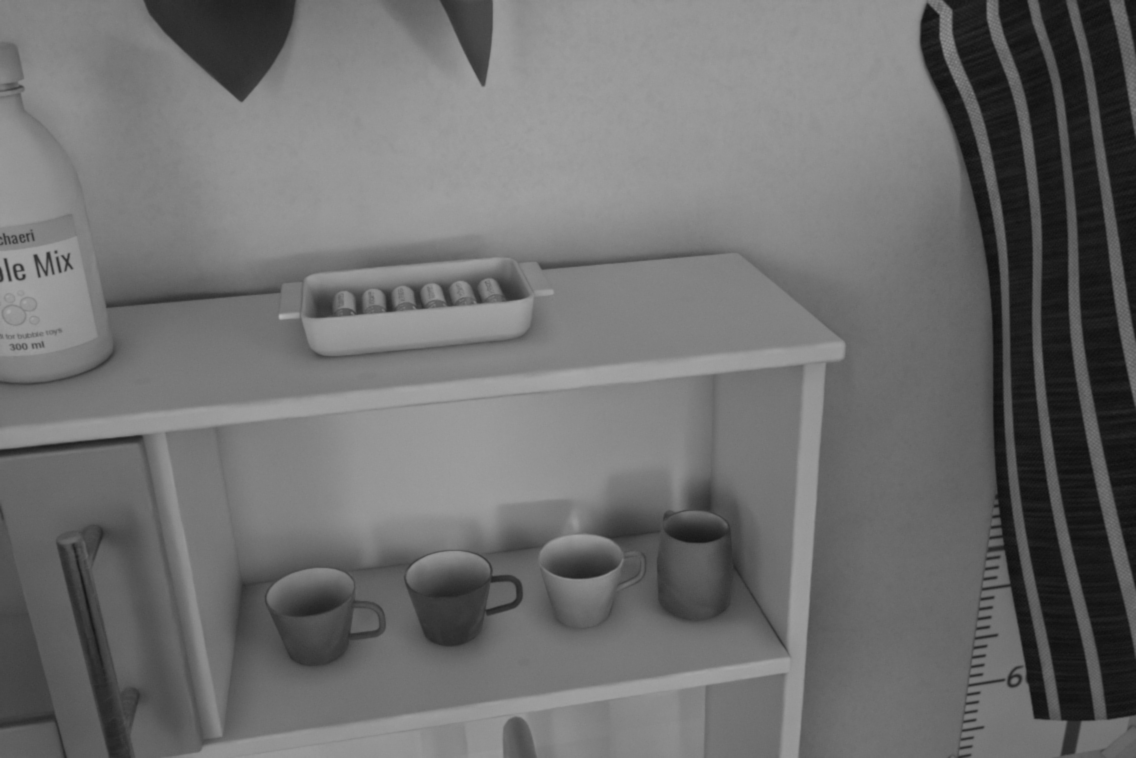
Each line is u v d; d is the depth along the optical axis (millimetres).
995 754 1013
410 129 700
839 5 721
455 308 592
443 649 698
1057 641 758
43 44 642
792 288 793
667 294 677
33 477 536
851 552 894
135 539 559
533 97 707
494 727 863
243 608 746
